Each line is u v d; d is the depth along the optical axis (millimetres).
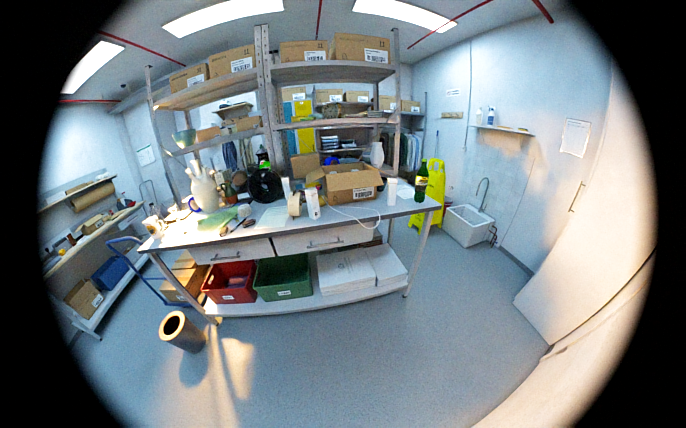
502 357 617
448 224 1909
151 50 527
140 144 1439
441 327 948
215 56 564
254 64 665
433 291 1243
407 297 1229
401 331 978
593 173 334
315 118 963
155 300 1000
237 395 549
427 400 544
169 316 685
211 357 724
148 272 1311
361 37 697
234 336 910
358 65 764
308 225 656
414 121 2862
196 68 563
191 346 680
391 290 1113
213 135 854
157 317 851
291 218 714
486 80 1202
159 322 818
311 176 807
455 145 2040
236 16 730
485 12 604
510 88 977
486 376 556
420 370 715
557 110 620
